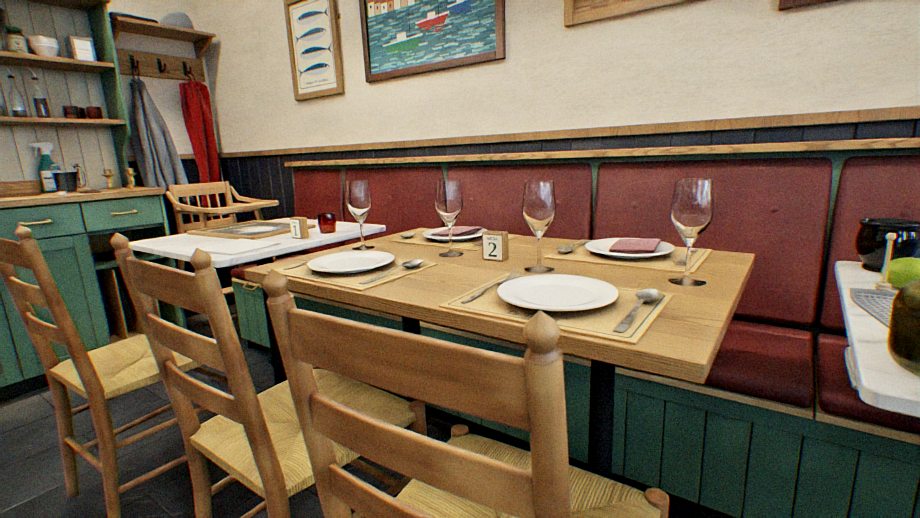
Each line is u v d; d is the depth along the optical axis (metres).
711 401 1.176
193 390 0.858
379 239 1.540
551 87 1.764
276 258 2.921
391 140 2.294
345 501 0.600
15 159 2.389
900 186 1.211
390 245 1.428
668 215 1.547
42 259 1.110
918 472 0.966
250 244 1.518
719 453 1.194
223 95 3.082
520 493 0.426
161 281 0.766
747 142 1.426
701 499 1.247
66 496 1.493
